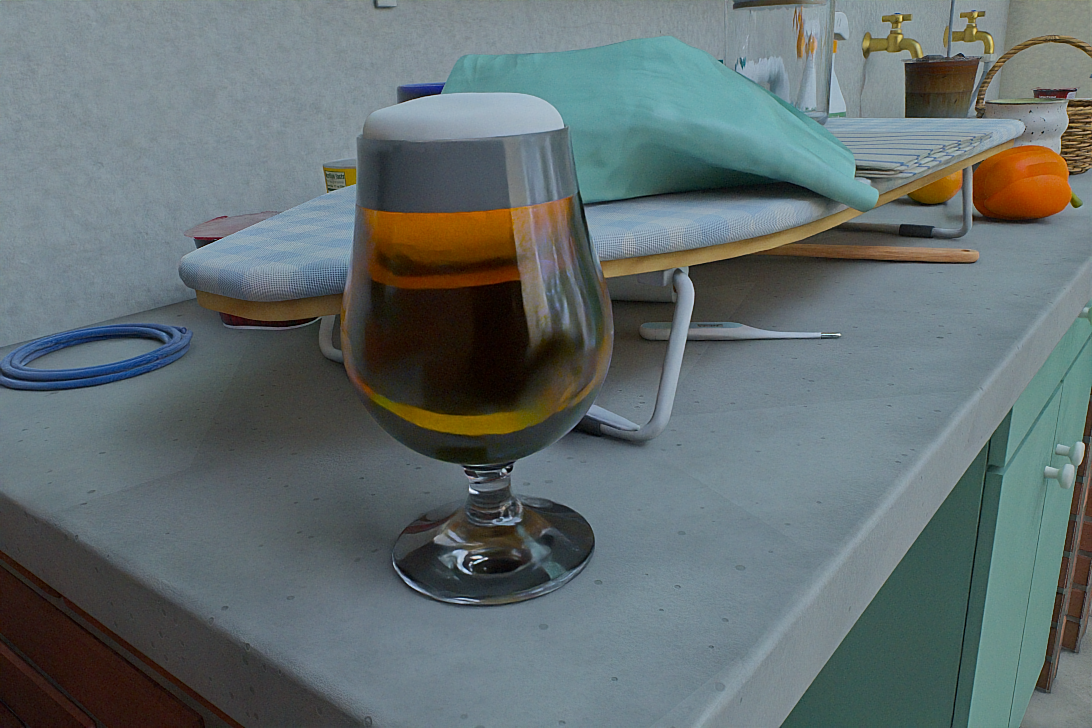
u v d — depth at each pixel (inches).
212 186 29.36
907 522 15.28
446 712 9.97
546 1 40.81
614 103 16.54
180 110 28.04
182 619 12.48
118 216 27.08
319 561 13.14
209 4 28.18
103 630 16.10
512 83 17.95
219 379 21.13
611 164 16.94
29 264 25.32
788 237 17.41
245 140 30.01
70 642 17.53
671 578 12.30
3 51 23.88
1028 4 105.85
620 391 19.20
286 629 11.58
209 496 15.32
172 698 15.19
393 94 34.69
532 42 40.53
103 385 21.09
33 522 15.38
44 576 15.86
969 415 17.78
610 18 44.84
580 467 15.74
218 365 22.14
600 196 17.38
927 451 15.83
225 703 12.38
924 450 15.83
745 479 15.02
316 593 12.34
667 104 16.46
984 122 30.88
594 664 10.64
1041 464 40.34
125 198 27.15
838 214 18.93
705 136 16.45
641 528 13.63
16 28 24.03
